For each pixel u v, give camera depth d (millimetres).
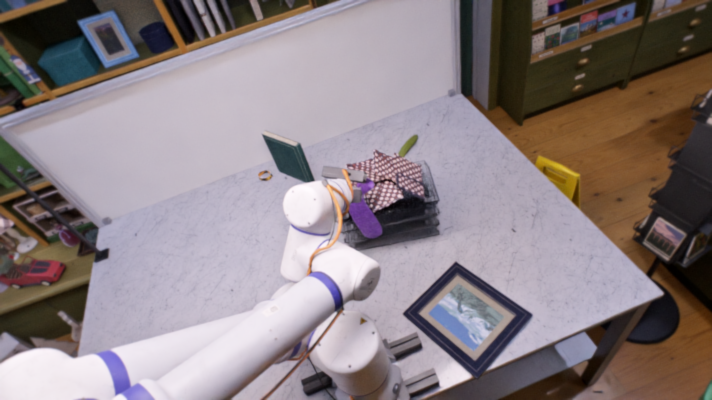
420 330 1303
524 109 2936
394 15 1736
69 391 598
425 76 1991
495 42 2822
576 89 2921
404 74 1946
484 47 2929
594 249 1370
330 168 1126
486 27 2803
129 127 1698
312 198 901
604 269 1317
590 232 1416
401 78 1956
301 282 844
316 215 905
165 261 1721
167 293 1605
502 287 1345
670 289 2041
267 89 1779
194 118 1762
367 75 1887
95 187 1832
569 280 1316
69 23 2035
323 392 1234
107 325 1559
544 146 2863
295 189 914
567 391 1833
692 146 1288
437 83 2041
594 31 2693
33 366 622
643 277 1274
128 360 699
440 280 1391
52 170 1712
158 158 1834
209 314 1501
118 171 1815
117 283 1692
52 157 1680
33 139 1609
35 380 600
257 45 1640
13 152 2185
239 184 1960
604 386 1817
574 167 2684
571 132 2902
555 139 2887
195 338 810
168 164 1870
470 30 3006
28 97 1938
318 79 1823
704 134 1237
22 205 2378
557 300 1280
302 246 964
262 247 1666
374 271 912
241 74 1699
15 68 1855
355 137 2023
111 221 1961
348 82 1881
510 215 1530
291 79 1783
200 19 2164
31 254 2502
